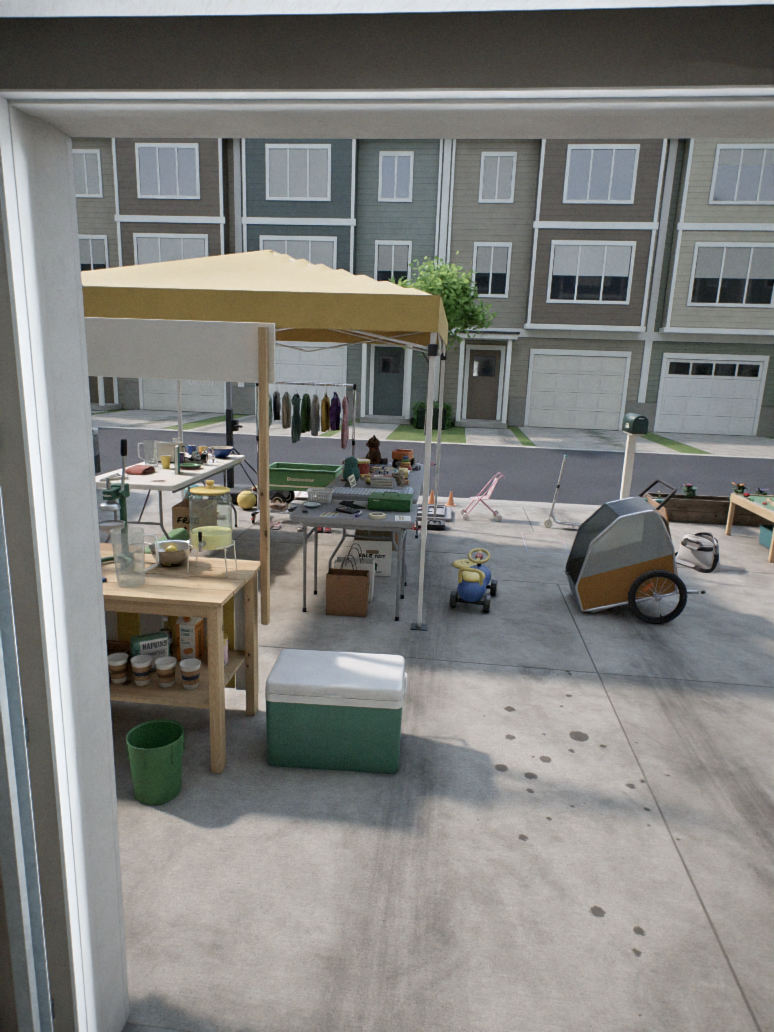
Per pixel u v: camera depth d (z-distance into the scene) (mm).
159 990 1857
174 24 1028
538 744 3126
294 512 4488
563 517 7942
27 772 1296
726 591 5437
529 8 855
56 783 1363
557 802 2714
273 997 1848
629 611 4903
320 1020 1788
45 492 1256
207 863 2323
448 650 4120
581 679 3798
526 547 6546
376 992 1872
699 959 2017
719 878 2341
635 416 7614
